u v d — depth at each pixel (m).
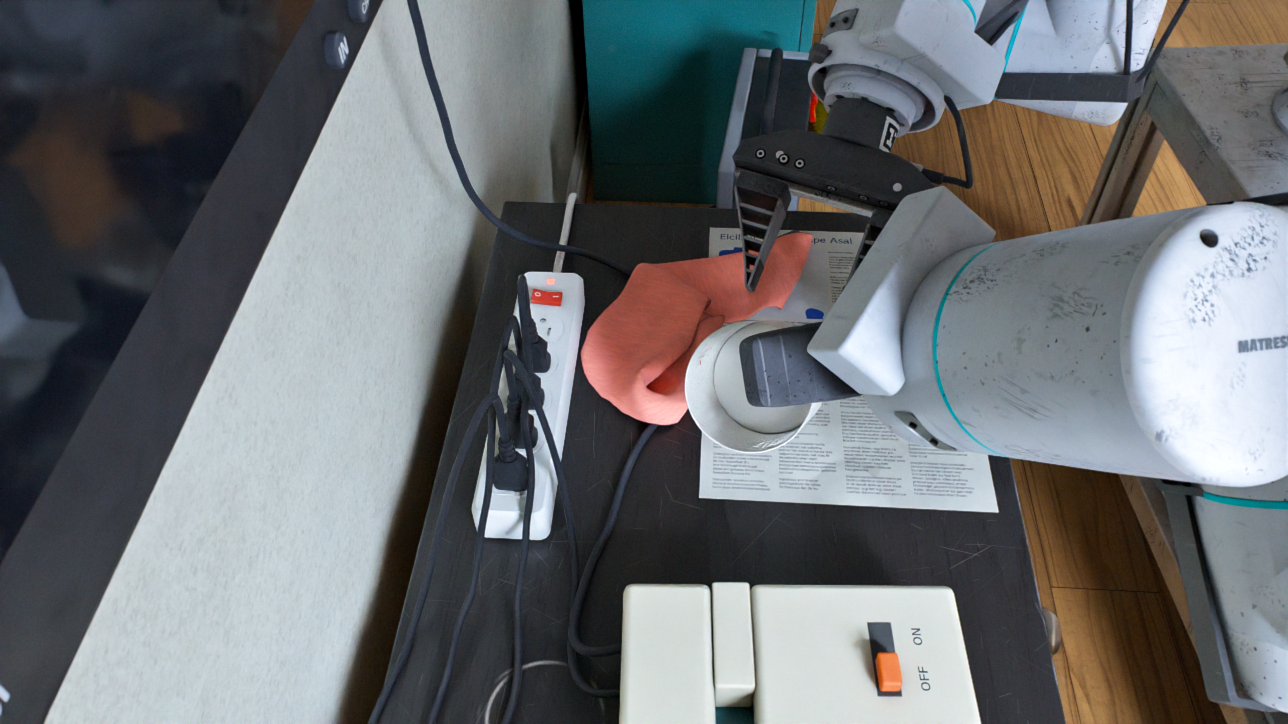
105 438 0.223
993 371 0.408
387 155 0.727
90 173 0.213
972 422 0.438
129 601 0.417
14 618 0.196
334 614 0.659
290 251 0.565
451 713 0.636
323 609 0.638
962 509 0.732
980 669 0.651
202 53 0.257
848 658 0.595
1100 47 0.754
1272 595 0.416
